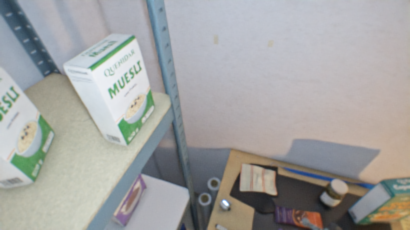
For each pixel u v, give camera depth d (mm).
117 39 398
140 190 934
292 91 842
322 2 610
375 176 995
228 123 1100
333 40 667
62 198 370
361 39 639
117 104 392
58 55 758
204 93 1015
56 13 722
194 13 764
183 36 844
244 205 977
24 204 365
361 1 579
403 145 833
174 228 858
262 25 711
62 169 416
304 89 817
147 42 926
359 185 1018
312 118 896
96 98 362
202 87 993
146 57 987
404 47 615
